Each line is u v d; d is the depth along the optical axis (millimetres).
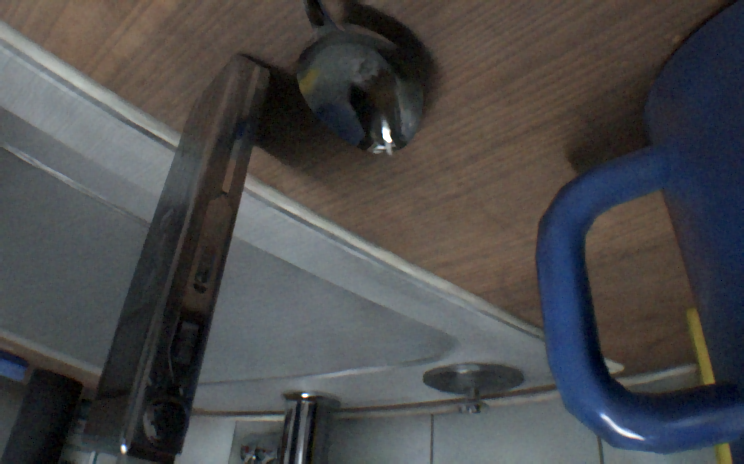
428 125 144
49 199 544
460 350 276
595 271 196
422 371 316
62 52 146
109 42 140
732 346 74
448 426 387
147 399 74
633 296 211
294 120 151
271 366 402
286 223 187
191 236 96
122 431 71
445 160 154
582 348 86
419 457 387
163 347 81
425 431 399
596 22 112
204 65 140
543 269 102
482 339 259
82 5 131
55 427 553
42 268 504
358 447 436
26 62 146
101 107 155
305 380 372
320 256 206
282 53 133
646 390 294
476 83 131
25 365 575
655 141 115
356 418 458
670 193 106
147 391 75
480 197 166
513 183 158
